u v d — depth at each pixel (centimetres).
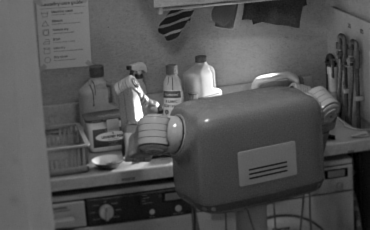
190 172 293.2
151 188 355.6
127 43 409.4
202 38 416.3
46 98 405.2
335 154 367.4
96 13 404.5
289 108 296.8
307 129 299.7
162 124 293.3
